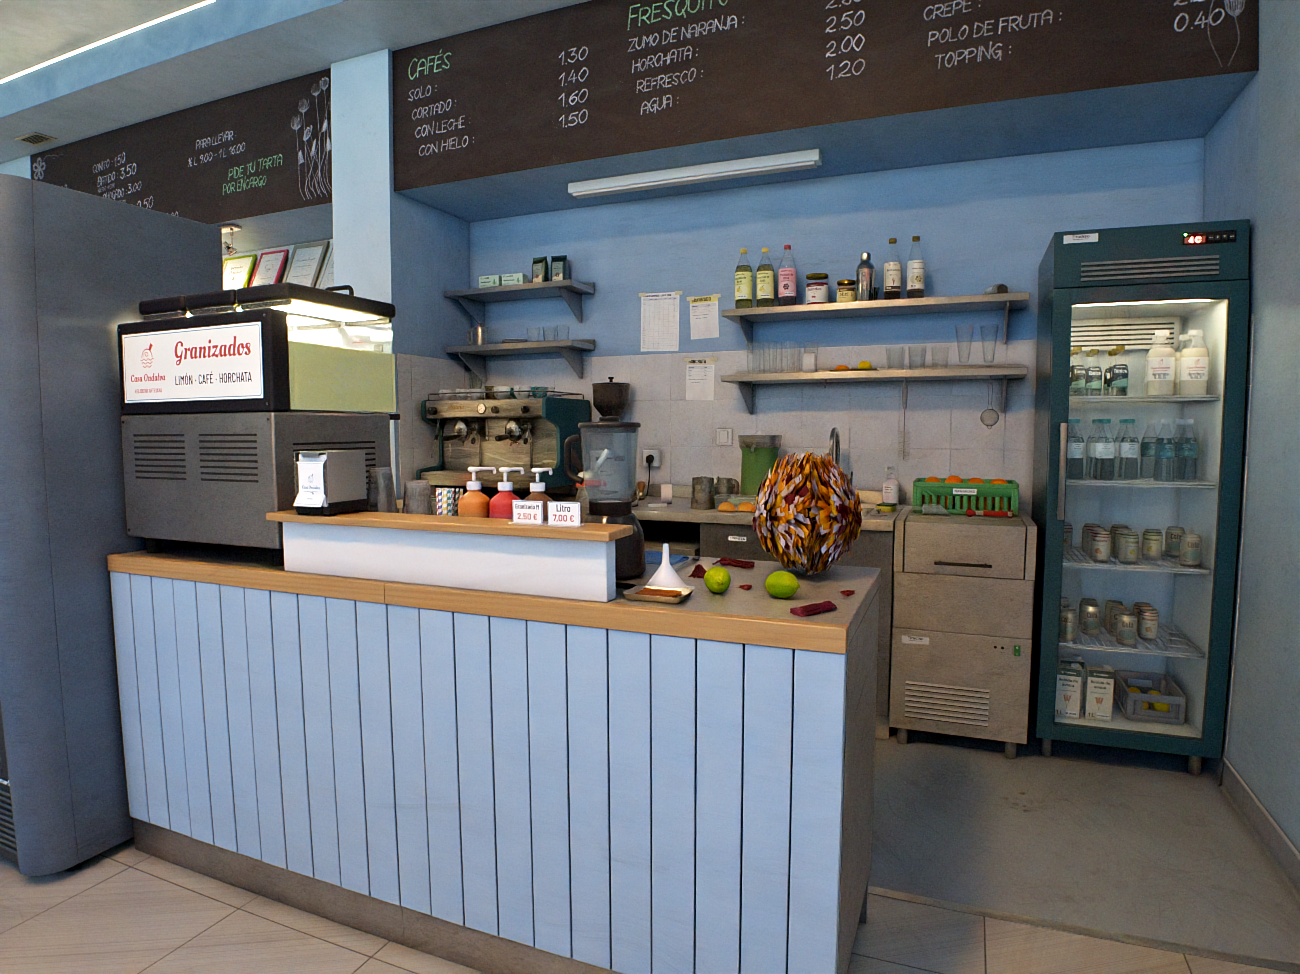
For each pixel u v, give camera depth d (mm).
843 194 3487
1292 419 2107
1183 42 2422
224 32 3474
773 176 3503
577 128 3291
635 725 1497
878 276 3456
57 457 1980
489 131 3462
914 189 3367
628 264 3923
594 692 1526
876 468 3520
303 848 1888
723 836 1442
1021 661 2742
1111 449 2693
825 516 1695
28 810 1955
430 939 1757
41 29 3863
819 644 1339
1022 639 2736
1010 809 2435
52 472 1969
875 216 3441
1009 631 2751
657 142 3156
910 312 3353
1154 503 3045
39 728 1956
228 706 1955
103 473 2096
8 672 1923
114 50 3789
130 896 1956
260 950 1763
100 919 1854
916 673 2889
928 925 1862
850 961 1737
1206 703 2541
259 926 1852
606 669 1513
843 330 3535
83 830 2052
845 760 1370
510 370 4237
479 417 3761
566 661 1551
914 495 3115
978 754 2861
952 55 2699
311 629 1816
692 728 1449
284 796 1899
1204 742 2548
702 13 3040
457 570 1664
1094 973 1669
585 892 1571
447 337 4126
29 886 1978
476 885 1681
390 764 1751
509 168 3436
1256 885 1970
